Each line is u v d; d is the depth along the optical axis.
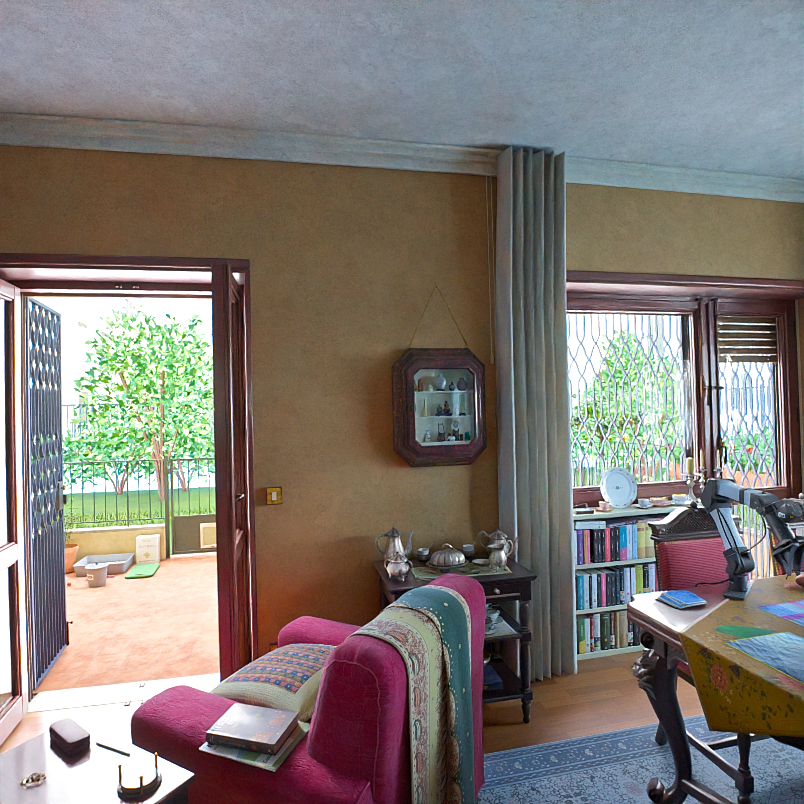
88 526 7.094
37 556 2.967
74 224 2.544
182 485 10.520
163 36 1.951
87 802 1.257
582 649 3.146
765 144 2.881
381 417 2.839
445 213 2.941
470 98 2.414
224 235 2.691
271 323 2.730
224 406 2.346
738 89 2.364
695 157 3.032
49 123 2.466
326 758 1.354
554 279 2.975
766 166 3.156
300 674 1.772
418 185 2.912
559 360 2.959
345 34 1.975
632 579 3.227
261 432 2.707
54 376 3.356
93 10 1.806
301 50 2.058
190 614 4.000
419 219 2.909
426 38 2.008
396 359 2.864
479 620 1.853
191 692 1.739
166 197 2.636
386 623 1.511
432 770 1.493
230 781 1.425
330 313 2.795
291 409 2.742
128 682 2.977
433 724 1.499
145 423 9.200
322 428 2.773
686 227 3.271
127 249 2.592
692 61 2.165
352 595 2.785
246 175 2.720
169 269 2.624
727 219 3.337
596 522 3.189
